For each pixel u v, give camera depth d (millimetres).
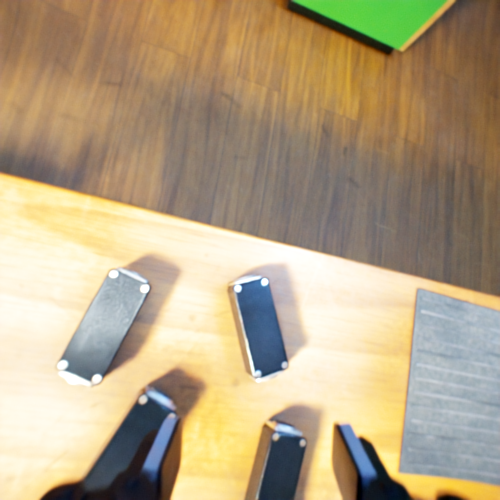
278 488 336
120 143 1277
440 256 1675
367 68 1694
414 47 1816
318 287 414
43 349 318
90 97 1266
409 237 1633
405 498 110
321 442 389
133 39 1346
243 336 349
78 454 315
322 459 386
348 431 149
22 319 316
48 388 315
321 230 1492
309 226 1477
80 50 1277
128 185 1265
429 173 1726
